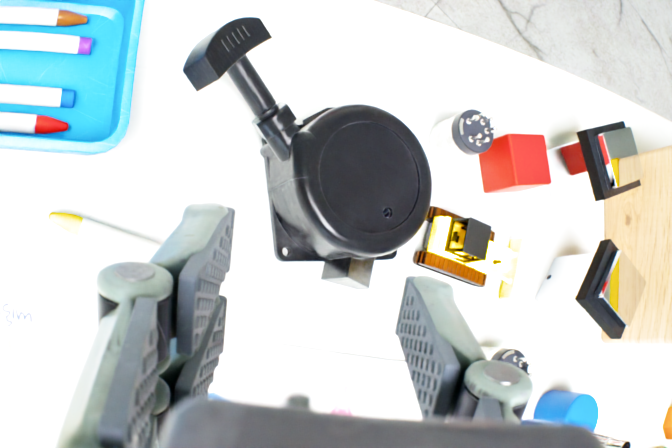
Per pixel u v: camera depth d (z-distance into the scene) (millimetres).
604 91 516
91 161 321
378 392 375
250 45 313
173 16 352
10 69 303
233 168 357
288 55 382
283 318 358
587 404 407
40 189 307
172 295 119
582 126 493
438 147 410
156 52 345
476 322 417
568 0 1275
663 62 1434
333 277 354
